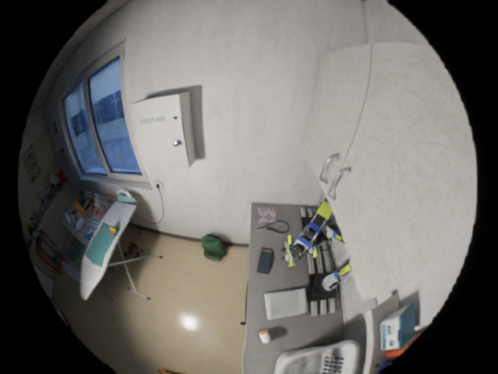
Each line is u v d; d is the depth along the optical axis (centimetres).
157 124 65.8
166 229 169.1
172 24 35.7
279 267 79.4
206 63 56.9
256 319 53.2
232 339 85.4
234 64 57.9
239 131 84.1
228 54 53.9
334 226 62.6
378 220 24.5
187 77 61.6
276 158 95.1
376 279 19.1
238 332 93.1
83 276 39.5
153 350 48.2
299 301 59.4
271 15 35.8
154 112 61.0
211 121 80.1
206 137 87.1
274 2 28.4
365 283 22.2
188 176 108.4
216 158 97.1
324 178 56.2
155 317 87.6
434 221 7.9
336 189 46.5
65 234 100.0
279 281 72.0
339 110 42.5
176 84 63.8
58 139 66.2
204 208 132.8
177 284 129.2
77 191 144.1
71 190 132.4
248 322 51.7
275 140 86.8
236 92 68.6
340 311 50.5
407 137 15.4
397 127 18.0
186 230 164.2
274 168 100.4
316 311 52.4
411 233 13.4
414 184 14.4
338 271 51.3
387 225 21.2
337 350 23.0
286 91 66.5
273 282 71.6
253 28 42.8
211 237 149.1
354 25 26.3
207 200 125.1
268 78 62.5
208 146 91.3
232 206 128.5
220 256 162.6
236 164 99.7
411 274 9.6
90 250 60.5
